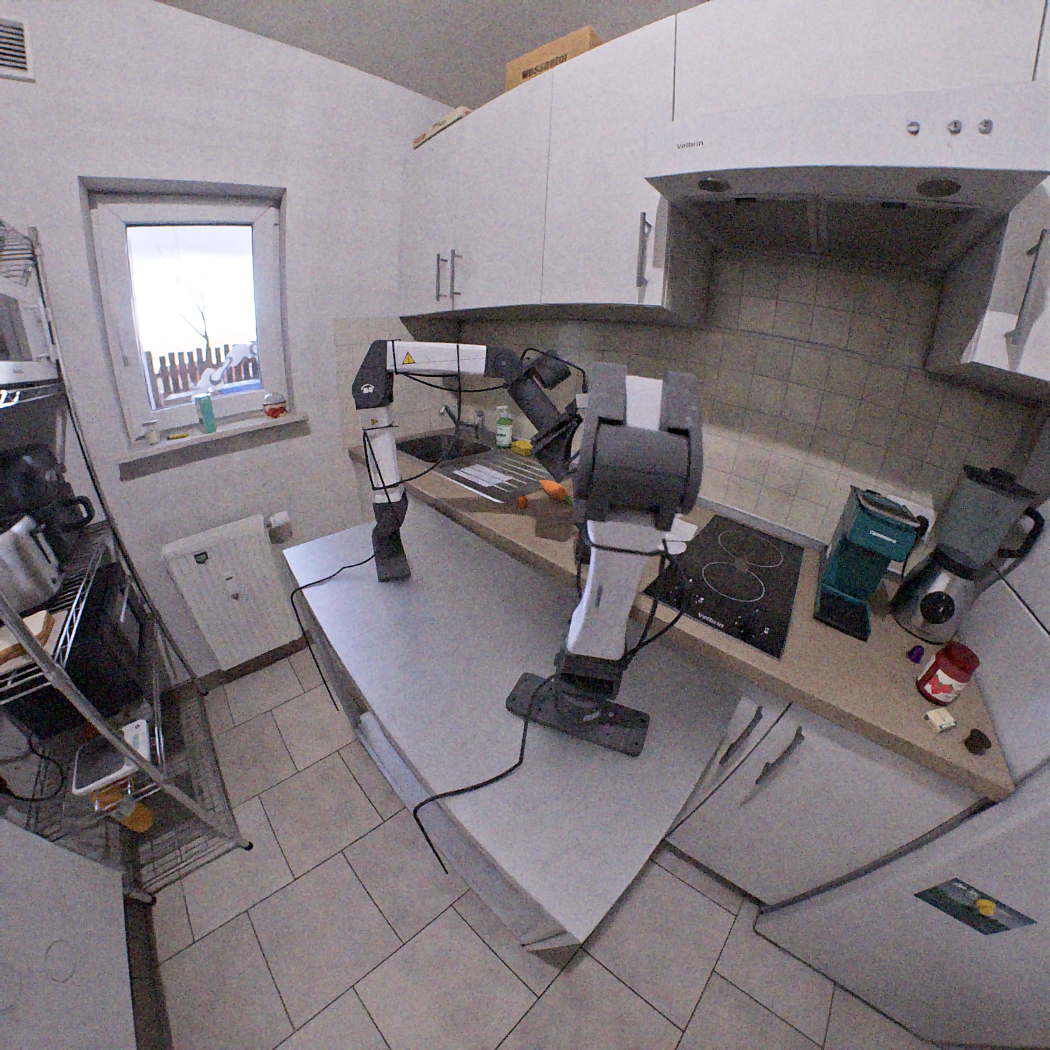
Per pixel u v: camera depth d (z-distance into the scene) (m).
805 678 0.461
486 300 1.023
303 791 0.942
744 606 0.627
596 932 0.637
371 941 0.576
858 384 0.661
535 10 0.571
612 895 0.251
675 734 0.431
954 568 0.448
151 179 0.565
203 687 1.174
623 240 0.683
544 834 0.314
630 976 0.526
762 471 0.911
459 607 0.666
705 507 1.058
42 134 0.331
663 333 0.991
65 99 0.327
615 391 0.273
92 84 0.349
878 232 0.409
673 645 0.628
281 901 0.613
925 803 0.314
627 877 0.267
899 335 0.554
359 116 0.875
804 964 0.468
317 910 0.618
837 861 0.433
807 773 0.469
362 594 0.675
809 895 0.493
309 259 1.029
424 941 0.599
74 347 0.593
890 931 0.311
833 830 0.437
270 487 1.241
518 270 0.907
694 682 0.513
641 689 0.506
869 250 0.489
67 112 0.344
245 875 0.645
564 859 0.288
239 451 1.107
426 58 0.762
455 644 0.581
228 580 1.103
